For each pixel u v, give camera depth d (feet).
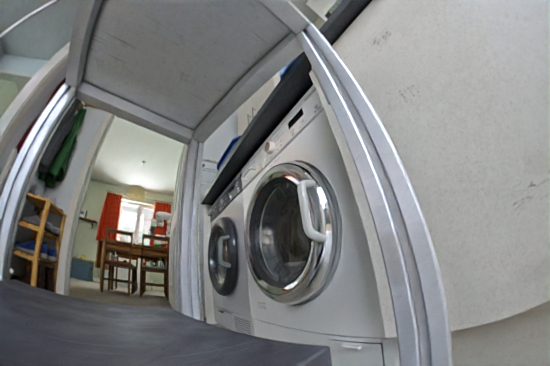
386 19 1.159
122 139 9.261
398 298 0.355
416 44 0.943
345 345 0.969
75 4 3.203
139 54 1.126
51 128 0.848
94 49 0.963
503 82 0.487
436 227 0.732
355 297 1.098
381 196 0.491
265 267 2.059
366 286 1.061
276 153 2.432
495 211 0.494
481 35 0.554
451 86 0.750
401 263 0.389
